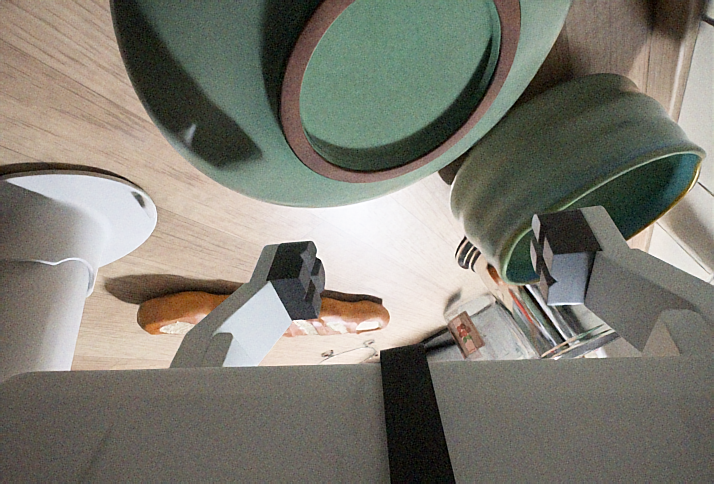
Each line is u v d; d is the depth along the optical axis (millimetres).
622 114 184
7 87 134
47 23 124
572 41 204
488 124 129
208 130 97
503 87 113
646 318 77
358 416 59
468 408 55
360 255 312
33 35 125
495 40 94
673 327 64
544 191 189
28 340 143
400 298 417
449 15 87
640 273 74
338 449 56
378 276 355
